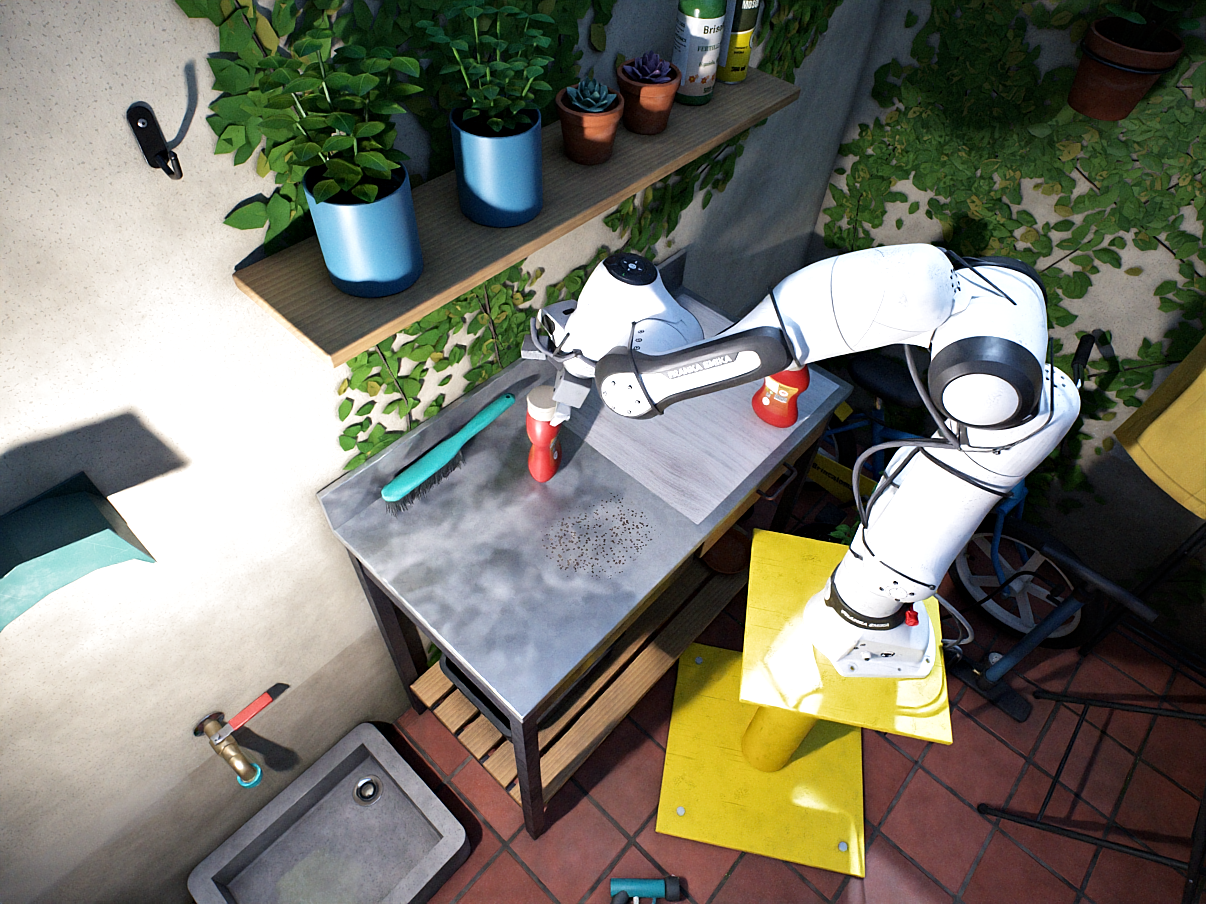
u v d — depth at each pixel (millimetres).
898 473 1023
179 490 951
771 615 1312
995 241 1791
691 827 1692
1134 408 1791
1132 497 1920
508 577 1168
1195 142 1432
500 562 1184
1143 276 1620
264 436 1008
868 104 1822
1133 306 1667
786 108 1604
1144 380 1735
